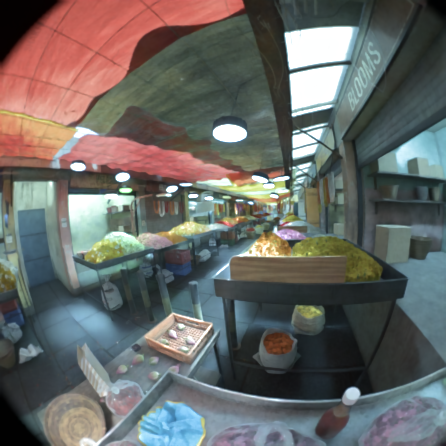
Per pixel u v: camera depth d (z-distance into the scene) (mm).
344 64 903
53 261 2564
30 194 1858
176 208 5494
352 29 484
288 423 244
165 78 915
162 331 875
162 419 225
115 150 1964
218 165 3836
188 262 3893
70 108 708
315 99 1613
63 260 2058
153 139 1929
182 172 4229
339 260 743
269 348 1257
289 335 1420
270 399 307
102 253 1837
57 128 843
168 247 3091
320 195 2852
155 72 817
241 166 4225
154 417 241
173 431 208
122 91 867
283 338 1371
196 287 1591
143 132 1683
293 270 818
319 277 782
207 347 769
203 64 862
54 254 2391
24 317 884
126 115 1216
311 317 1659
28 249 1833
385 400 200
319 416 243
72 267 2152
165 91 1079
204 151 2801
